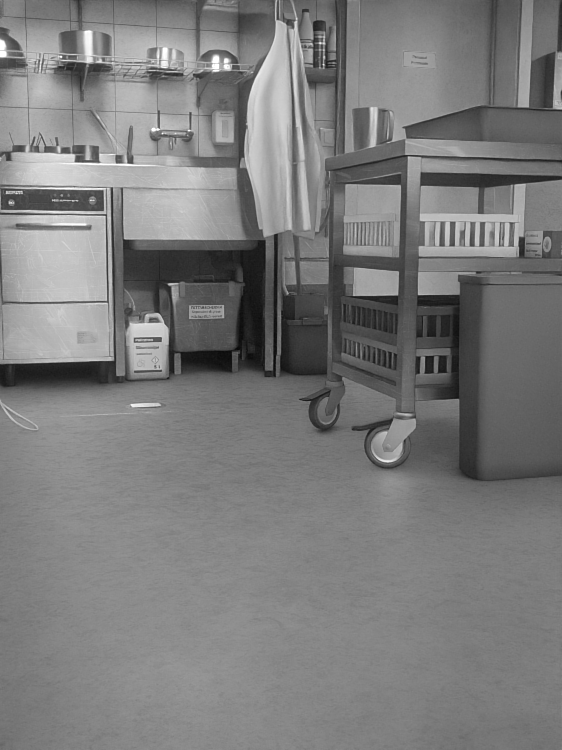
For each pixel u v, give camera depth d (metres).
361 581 1.660
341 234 2.909
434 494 2.228
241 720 1.180
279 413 3.243
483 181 3.026
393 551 1.820
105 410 3.278
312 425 3.039
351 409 3.327
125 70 4.388
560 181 5.120
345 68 4.681
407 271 2.389
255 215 3.944
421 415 3.222
